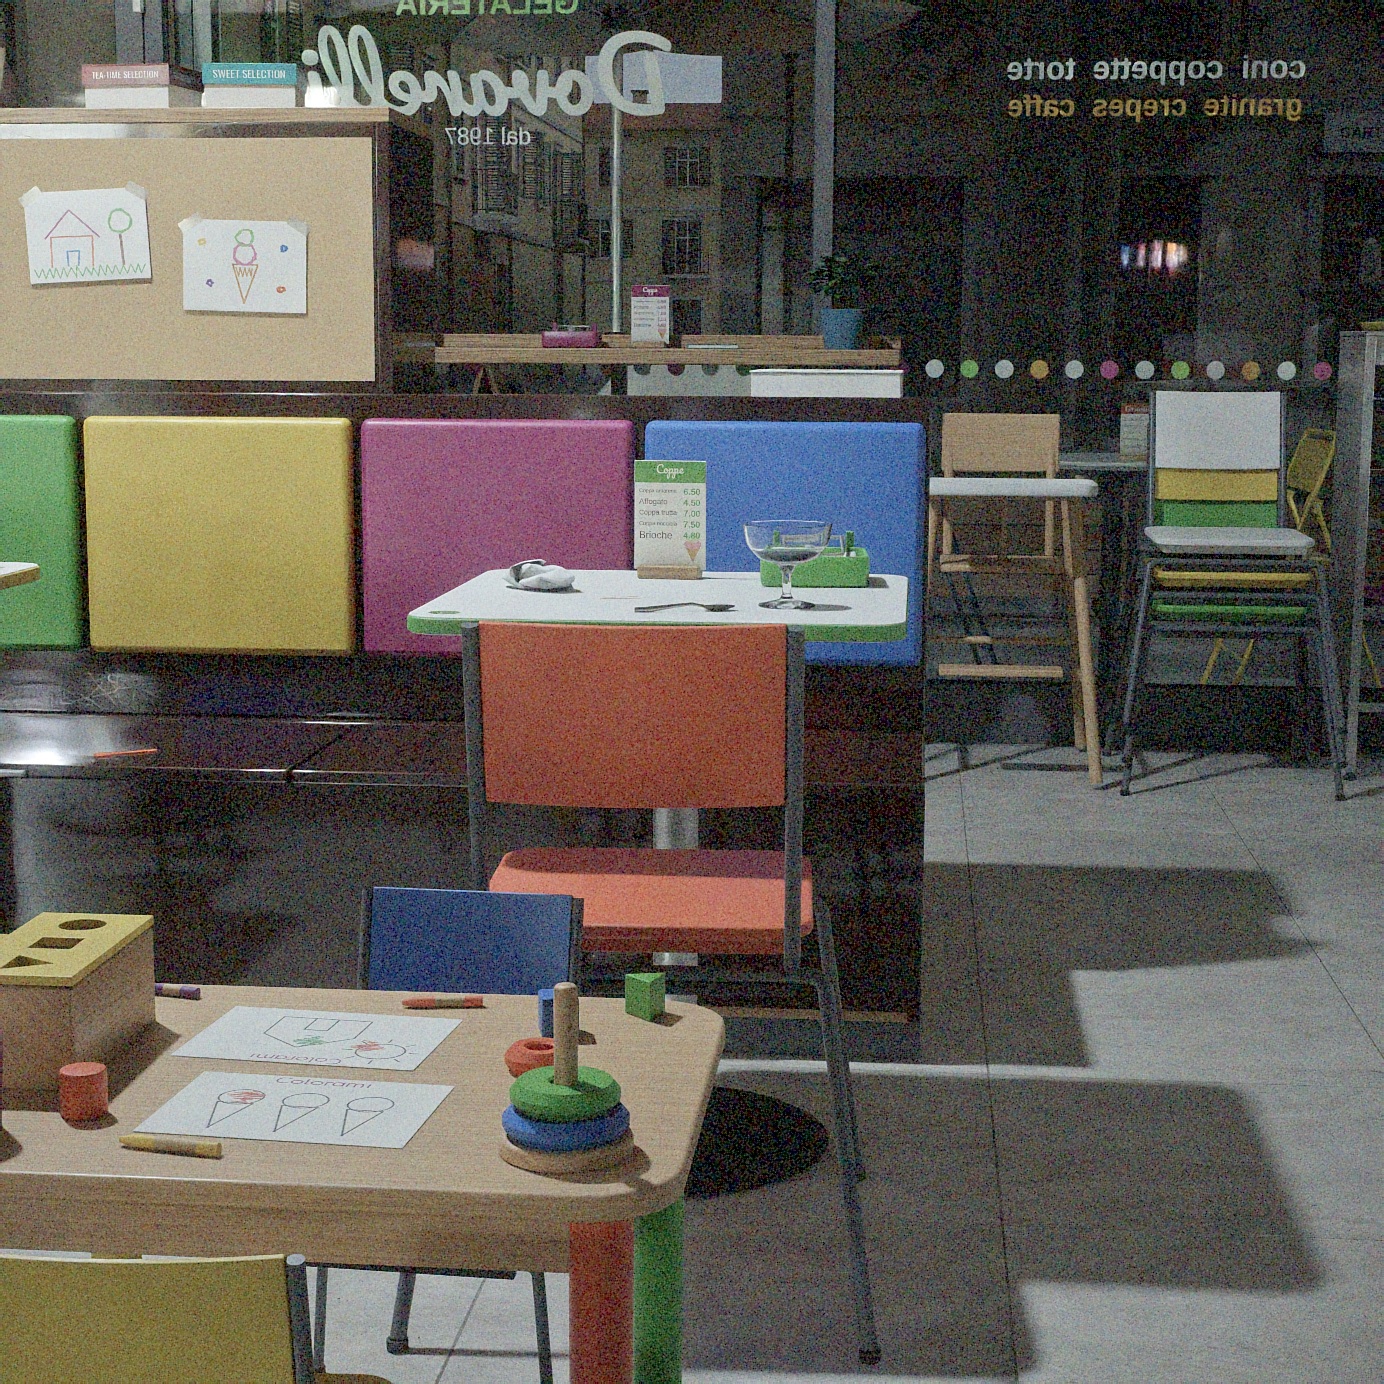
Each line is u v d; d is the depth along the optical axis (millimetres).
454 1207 1645
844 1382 2436
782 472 3819
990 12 23938
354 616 3940
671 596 3010
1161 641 8507
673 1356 2096
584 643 2354
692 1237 2827
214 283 3936
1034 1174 3048
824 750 3707
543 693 2380
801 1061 3521
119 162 3925
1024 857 4923
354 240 3906
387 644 3926
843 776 3486
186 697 4017
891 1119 3260
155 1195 1665
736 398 3850
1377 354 5653
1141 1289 2679
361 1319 2586
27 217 3950
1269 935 4285
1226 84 24974
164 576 3946
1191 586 5621
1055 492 5453
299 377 3949
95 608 3966
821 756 3653
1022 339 16288
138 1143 1721
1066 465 6584
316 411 3921
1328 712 5570
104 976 1913
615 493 3851
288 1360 1445
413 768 3533
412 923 2369
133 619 3963
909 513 3809
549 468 3856
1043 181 16138
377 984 2364
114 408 3954
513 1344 2524
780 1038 3548
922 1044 3609
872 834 3457
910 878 3462
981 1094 3371
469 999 2091
